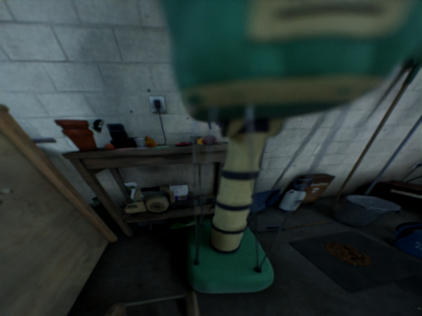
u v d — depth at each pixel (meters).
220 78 0.180
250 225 1.154
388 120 1.035
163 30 0.597
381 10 0.138
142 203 0.927
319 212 1.298
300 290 0.672
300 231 1.064
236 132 0.328
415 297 0.628
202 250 0.731
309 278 0.725
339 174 1.372
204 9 0.139
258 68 0.168
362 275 0.725
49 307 0.532
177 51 0.188
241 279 0.589
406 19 0.142
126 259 0.878
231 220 0.526
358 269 0.757
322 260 0.817
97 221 0.849
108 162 0.650
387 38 0.152
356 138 1.108
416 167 1.425
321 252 0.870
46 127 0.783
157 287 0.709
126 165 0.672
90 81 0.677
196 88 0.197
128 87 0.711
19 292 0.449
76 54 0.611
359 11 0.137
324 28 0.142
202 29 0.148
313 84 0.185
